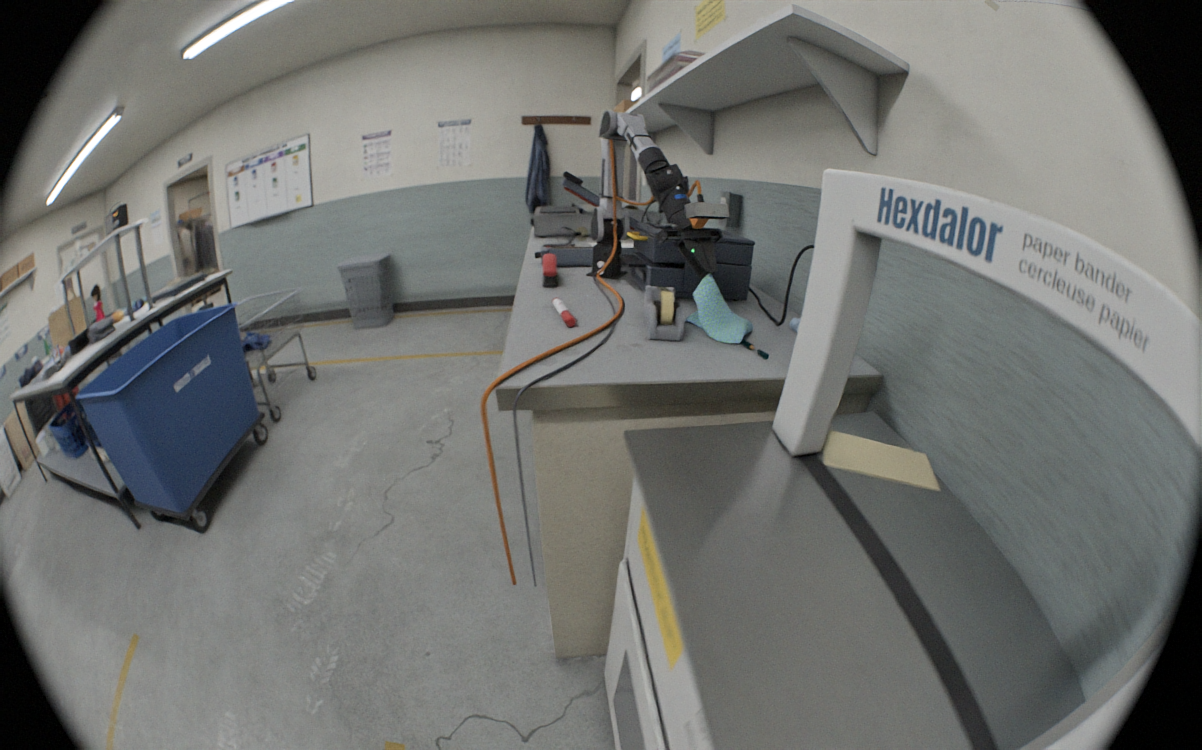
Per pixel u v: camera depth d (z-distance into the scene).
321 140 2.556
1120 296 0.054
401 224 3.129
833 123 0.591
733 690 0.218
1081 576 0.142
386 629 0.980
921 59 0.309
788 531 0.350
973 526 0.313
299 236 2.967
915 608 0.245
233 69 1.442
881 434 0.492
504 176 3.064
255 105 2.136
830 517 0.361
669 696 0.352
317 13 1.298
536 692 0.872
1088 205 0.125
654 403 0.545
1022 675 0.128
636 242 0.945
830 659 0.225
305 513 1.339
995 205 0.145
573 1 1.957
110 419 0.663
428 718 0.757
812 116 0.650
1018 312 0.287
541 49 2.502
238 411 1.430
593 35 2.474
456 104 2.664
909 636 0.223
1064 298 0.103
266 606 0.923
